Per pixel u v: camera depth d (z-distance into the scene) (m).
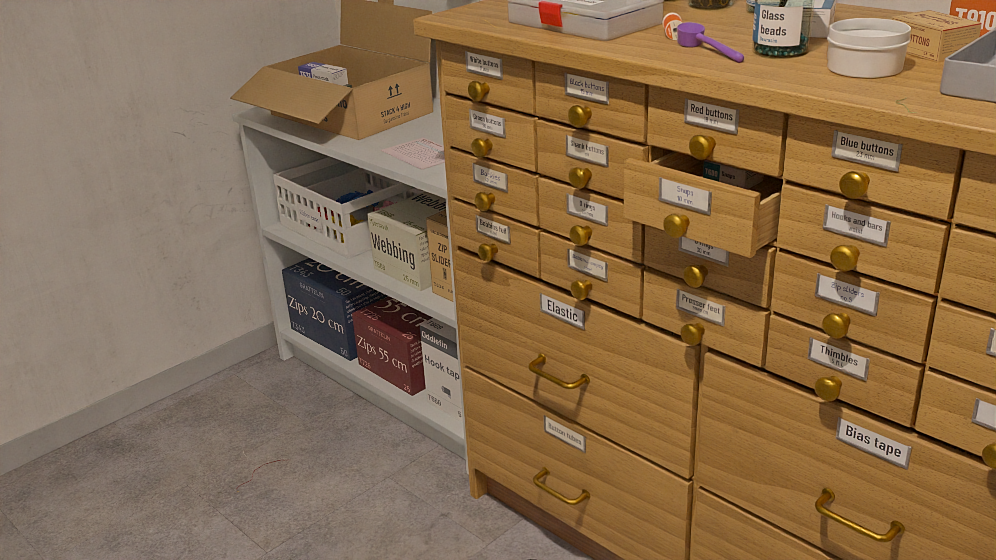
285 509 2.037
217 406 2.383
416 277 2.046
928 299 1.141
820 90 1.141
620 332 1.525
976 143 1.015
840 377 1.264
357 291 2.317
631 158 1.330
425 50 2.139
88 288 2.207
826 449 1.322
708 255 1.345
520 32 1.458
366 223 2.210
